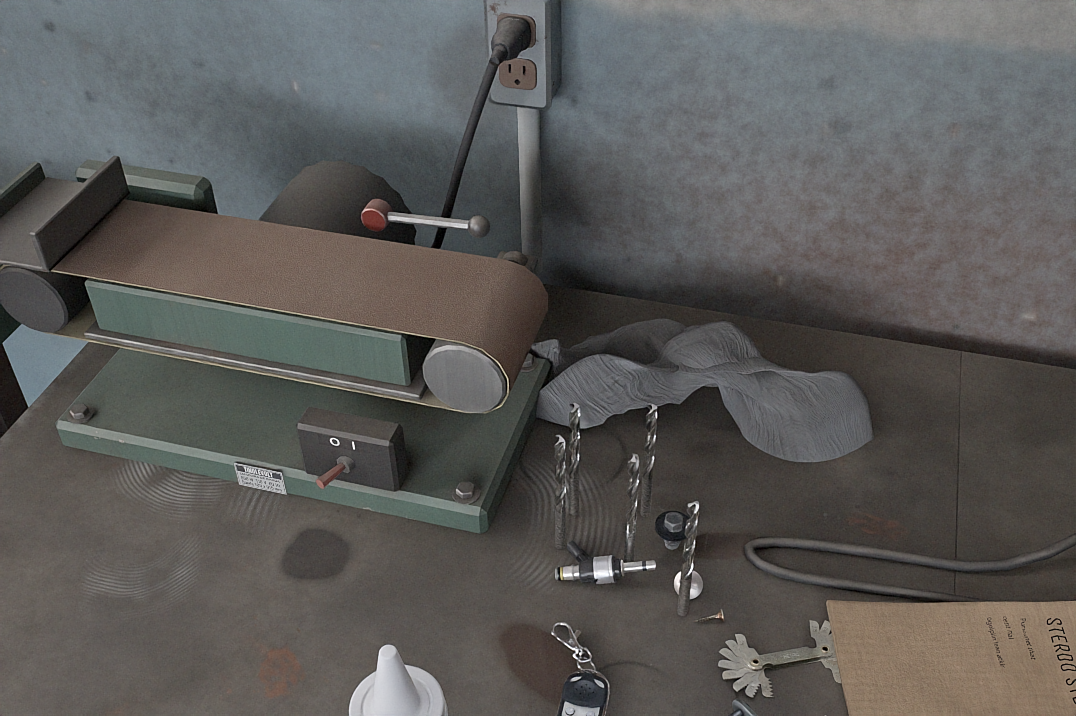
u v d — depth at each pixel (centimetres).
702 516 92.5
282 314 85.0
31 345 150.2
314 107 114.3
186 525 92.4
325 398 99.1
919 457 97.2
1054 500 93.4
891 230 105.3
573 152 109.4
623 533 91.3
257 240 90.2
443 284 85.6
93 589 87.7
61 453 98.7
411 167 115.6
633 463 81.0
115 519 93.0
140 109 120.5
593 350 106.4
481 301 84.0
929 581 87.3
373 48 108.2
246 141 119.3
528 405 98.5
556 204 113.6
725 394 101.2
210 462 94.6
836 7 93.9
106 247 89.7
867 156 101.4
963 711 78.2
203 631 84.7
